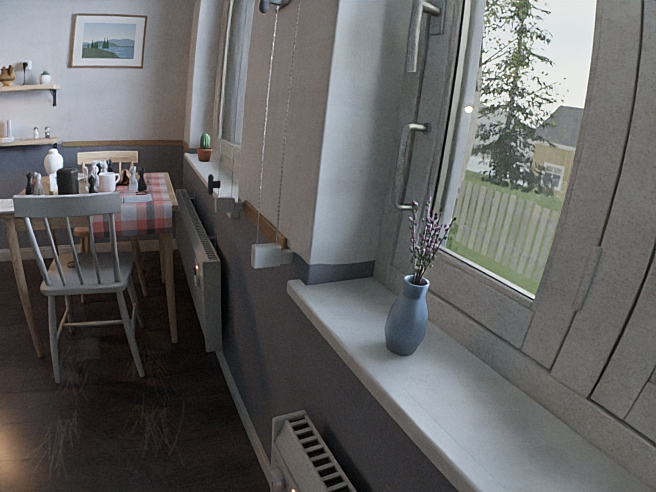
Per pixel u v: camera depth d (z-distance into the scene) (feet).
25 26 5.661
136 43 7.076
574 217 1.239
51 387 4.074
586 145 1.163
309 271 2.238
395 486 1.516
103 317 5.923
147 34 7.140
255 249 2.252
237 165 5.630
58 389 4.083
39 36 5.925
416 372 1.546
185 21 7.430
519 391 1.444
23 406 3.601
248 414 4.099
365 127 2.063
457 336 1.819
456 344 1.786
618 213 1.067
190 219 5.538
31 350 4.631
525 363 1.446
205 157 6.501
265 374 3.251
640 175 0.980
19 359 4.365
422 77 1.945
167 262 5.109
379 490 1.640
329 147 2.003
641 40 0.904
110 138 7.608
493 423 1.256
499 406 1.351
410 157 2.104
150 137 8.072
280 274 2.674
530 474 1.010
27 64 5.908
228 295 4.425
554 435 1.181
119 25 6.726
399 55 1.992
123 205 4.463
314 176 2.075
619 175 1.074
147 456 3.514
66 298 4.977
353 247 2.330
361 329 1.846
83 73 6.764
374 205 2.292
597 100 1.095
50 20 5.914
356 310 2.029
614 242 1.087
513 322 1.519
